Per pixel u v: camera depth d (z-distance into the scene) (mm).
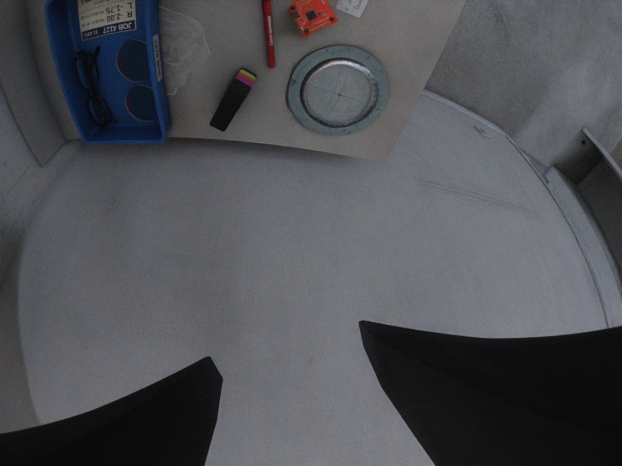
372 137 344
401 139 577
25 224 223
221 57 234
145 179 335
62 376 145
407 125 651
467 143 726
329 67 249
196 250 286
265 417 190
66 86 181
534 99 888
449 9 163
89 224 266
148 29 158
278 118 317
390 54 230
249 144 431
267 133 339
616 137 754
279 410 197
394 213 396
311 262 309
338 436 187
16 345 131
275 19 198
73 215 266
